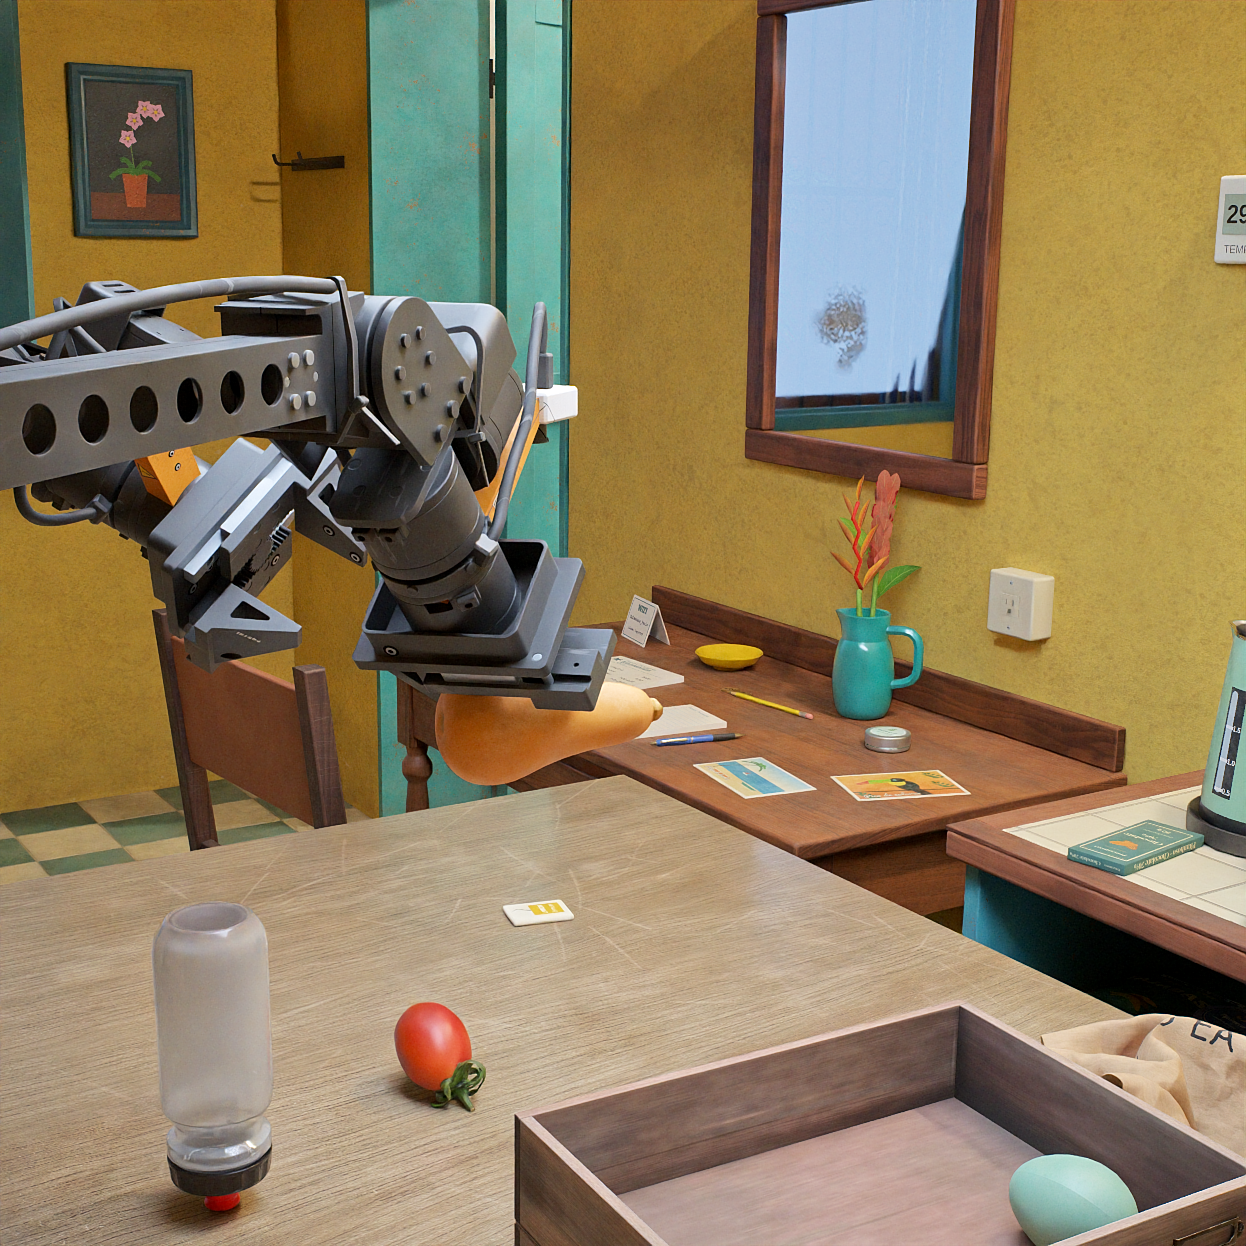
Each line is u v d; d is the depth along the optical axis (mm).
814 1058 1118
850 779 2238
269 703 2173
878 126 2546
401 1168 1229
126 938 1623
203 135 4378
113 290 935
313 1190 1199
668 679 2708
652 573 3209
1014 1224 1035
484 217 4202
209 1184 1140
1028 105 2319
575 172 3290
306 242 4400
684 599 3089
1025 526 2402
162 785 4641
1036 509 2382
